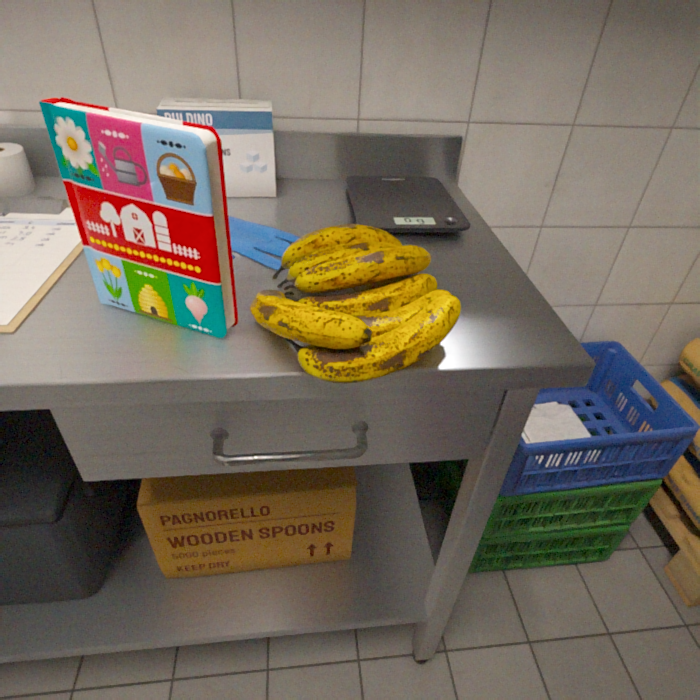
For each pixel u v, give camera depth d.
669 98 0.888
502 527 1.133
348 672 1.065
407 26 0.773
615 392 1.224
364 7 0.751
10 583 0.876
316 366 0.450
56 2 0.707
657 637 1.155
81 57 0.751
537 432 1.158
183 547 0.912
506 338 0.534
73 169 0.445
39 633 0.891
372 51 0.789
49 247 0.632
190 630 0.908
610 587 1.244
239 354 0.489
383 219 0.723
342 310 0.512
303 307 0.450
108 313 0.533
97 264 0.510
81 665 1.050
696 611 1.208
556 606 1.200
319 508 0.897
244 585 0.978
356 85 0.818
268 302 0.476
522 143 0.909
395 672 1.070
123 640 0.889
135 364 0.470
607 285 1.137
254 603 0.952
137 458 0.560
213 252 0.442
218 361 0.479
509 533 1.135
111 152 0.417
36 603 0.932
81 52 0.747
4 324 0.501
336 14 0.753
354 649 1.101
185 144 0.387
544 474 1.010
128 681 1.031
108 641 0.887
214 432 0.543
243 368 0.473
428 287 0.560
